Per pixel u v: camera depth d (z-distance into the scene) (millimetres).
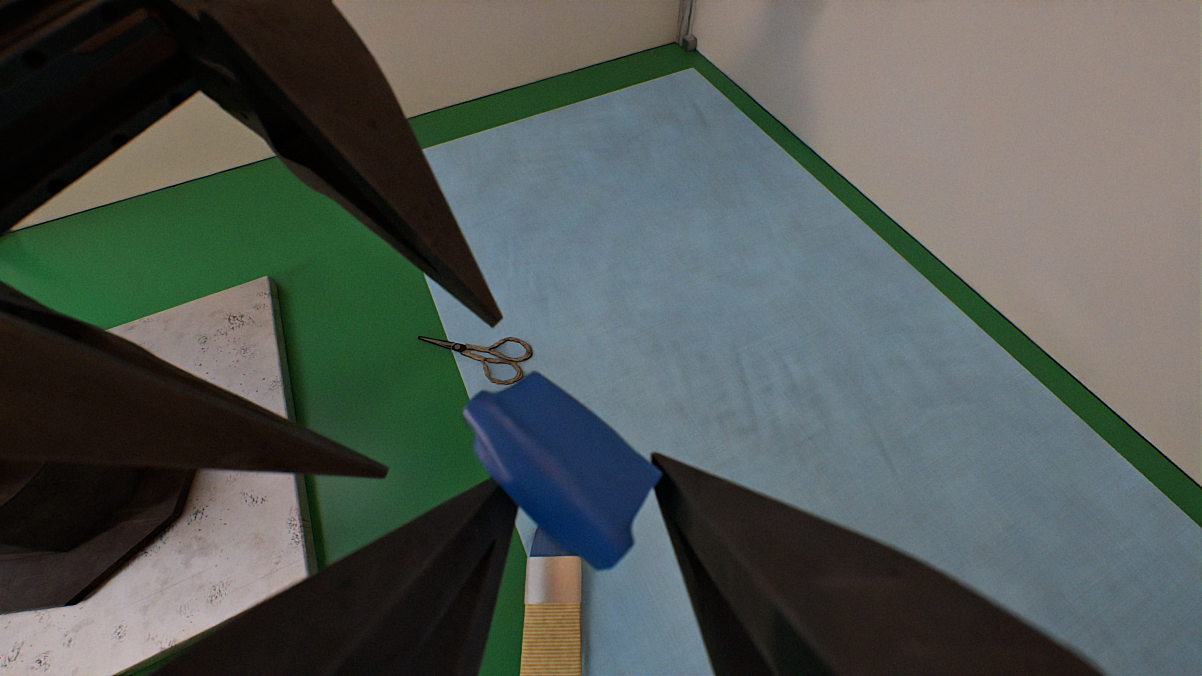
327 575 61
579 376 462
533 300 512
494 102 712
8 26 73
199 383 92
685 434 428
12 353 63
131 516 374
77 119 92
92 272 545
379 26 587
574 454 82
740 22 667
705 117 681
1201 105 315
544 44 699
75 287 534
